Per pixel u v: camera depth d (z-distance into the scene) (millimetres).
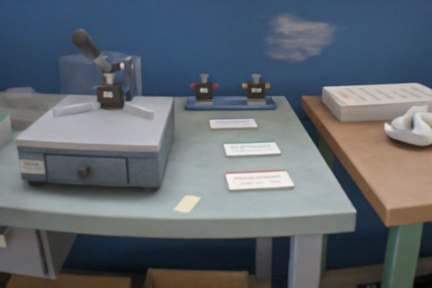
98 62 816
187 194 729
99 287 1010
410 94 1254
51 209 632
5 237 662
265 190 754
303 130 1086
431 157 892
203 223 652
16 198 650
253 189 750
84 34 696
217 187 761
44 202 651
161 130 787
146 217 643
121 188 734
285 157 910
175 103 1309
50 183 724
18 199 648
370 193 769
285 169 847
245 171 820
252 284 1375
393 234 753
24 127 1009
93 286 1011
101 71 958
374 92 1281
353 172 874
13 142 902
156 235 646
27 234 666
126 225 640
